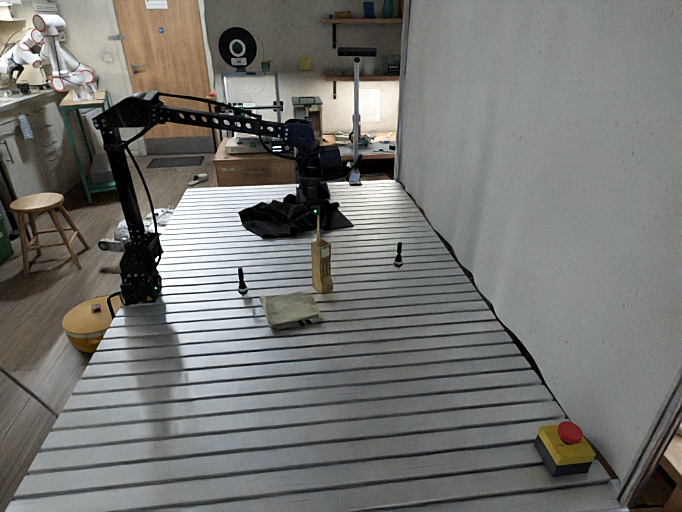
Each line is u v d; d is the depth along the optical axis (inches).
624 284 28.04
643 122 26.14
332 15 93.60
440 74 60.43
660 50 24.73
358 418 35.00
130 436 33.36
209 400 36.49
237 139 100.02
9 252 117.65
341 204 75.04
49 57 138.98
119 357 41.19
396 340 43.71
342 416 34.97
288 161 94.41
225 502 29.25
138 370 39.65
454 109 55.62
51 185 147.90
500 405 36.31
